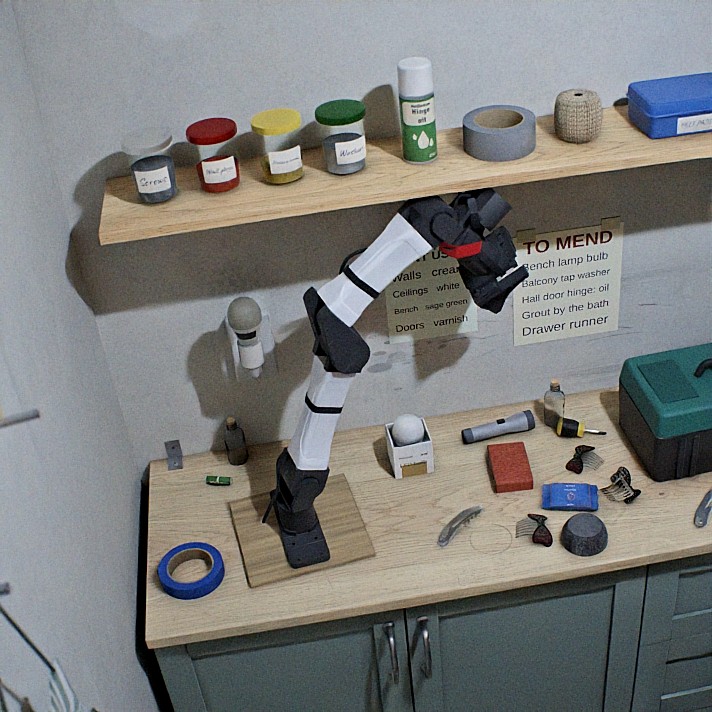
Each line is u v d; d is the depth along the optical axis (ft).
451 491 6.320
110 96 5.430
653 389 6.092
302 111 5.624
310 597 5.738
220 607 5.737
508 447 6.469
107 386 6.230
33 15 5.136
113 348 6.308
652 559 5.773
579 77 5.722
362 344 5.449
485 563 5.820
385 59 5.521
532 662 6.293
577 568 5.728
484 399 6.917
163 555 6.103
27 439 4.228
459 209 5.407
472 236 5.442
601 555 5.781
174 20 5.253
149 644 5.614
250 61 5.429
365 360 5.512
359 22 5.389
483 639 6.103
